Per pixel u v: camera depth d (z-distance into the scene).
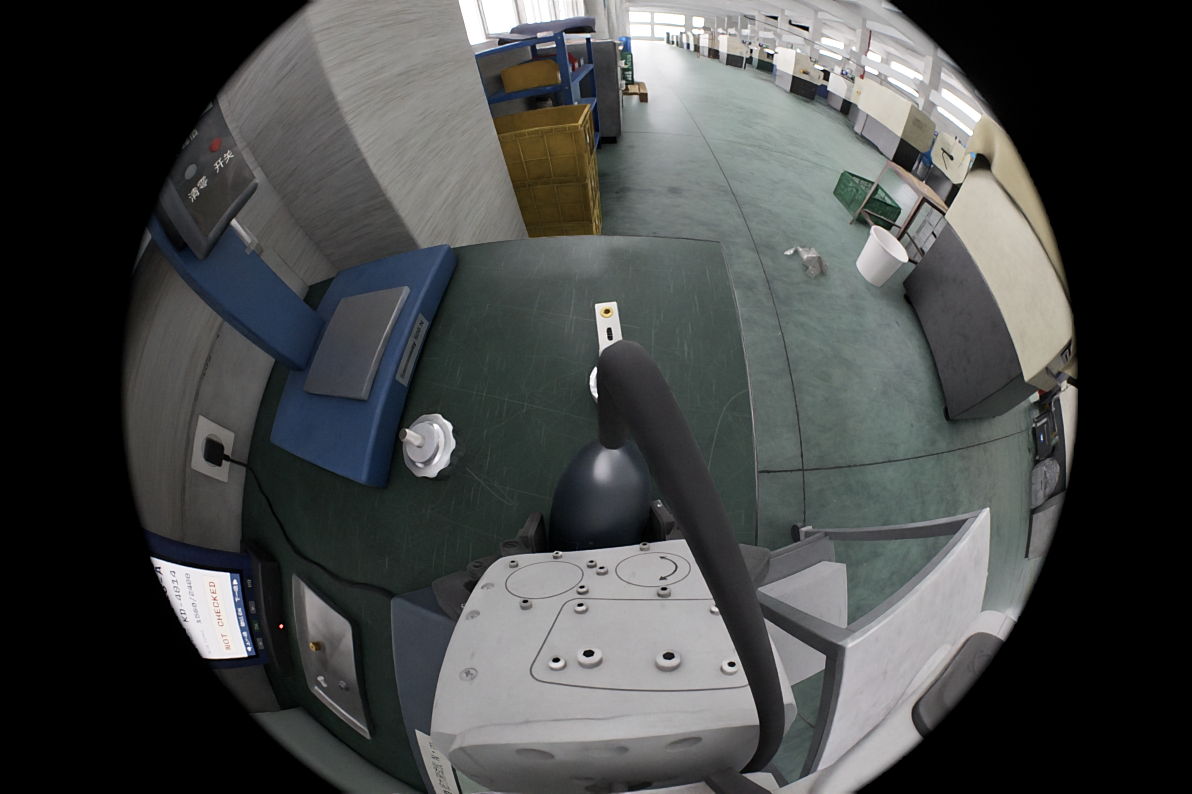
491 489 0.213
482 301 0.290
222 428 0.181
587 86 1.388
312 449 0.194
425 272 0.264
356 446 0.192
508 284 0.296
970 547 0.113
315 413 0.209
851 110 3.072
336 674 0.119
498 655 0.052
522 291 0.290
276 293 0.176
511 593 0.083
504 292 0.292
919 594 0.122
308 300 0.354
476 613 0.073
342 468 0.185
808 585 0.447
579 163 0.831
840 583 0.430
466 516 0.205
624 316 0.267
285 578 0.167
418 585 0.181
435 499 0.212
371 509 0.209
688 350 0.248
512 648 0.055
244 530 0.186
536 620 0.068
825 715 0.098
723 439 0.215
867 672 0.101
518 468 0.219
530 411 0.237
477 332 0.274
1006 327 0.321
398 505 0.210
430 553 0.193
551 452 0.222
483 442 0.229
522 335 0.267
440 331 0.280
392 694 0.125
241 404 0.230
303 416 0.210
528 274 0.299
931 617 0.098
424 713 0.084
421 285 0.257
